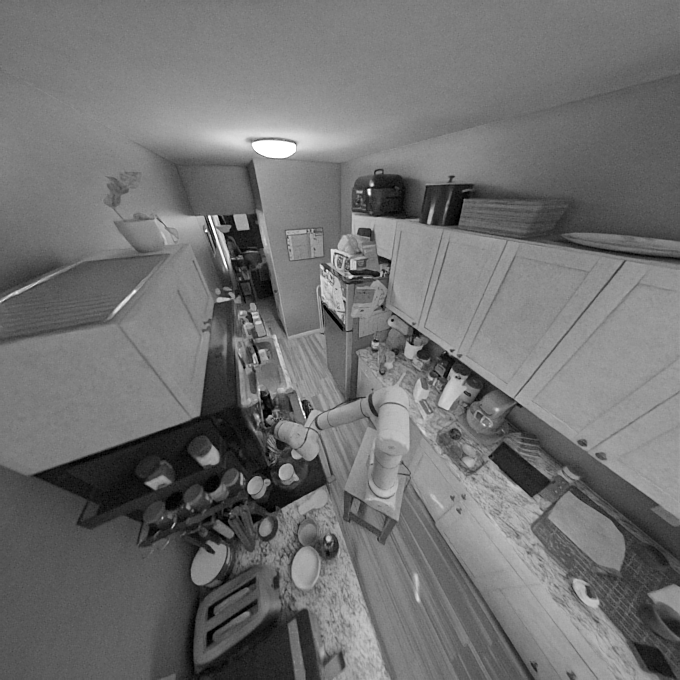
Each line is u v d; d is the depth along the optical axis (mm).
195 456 511
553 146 956
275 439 1382
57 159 737
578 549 954
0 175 534
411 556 1552
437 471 1435
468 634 1277
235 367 698
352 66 620
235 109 934
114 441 468
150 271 588
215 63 600
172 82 701
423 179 1623
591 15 445
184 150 1833
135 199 1263
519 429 1427
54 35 489
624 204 822
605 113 810
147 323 410
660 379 663
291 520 1047
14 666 346
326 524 1033
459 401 1631
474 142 1242
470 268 1148
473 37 506
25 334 321
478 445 1349
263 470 1235
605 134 822
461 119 1089
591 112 839
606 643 758
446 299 1345
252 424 662
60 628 414
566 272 804
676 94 680
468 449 1274
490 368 1188
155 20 449
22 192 579
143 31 479
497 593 1197
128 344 377
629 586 864
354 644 759
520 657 1213
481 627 1298
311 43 522
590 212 906
